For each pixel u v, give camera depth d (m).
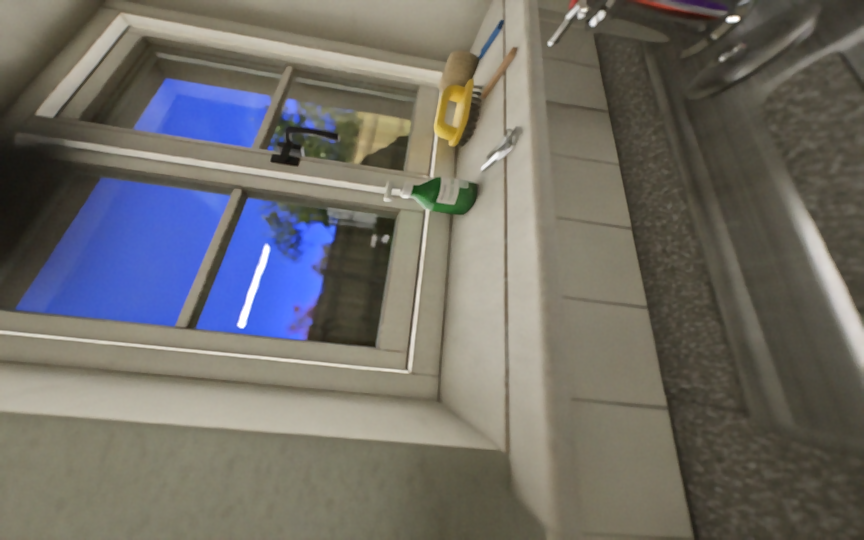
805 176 0.163
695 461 0.186
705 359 0.192
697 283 0.205
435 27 0.485
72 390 0.222
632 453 0.192
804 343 0.151
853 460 0.131
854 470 0.130
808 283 0.154
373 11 0.471
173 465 0.164
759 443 0.160
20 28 0.390
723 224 0.195
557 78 0.328
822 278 0.149
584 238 0.251
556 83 0.325
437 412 0.276
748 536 0.158
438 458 0.182
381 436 0.196
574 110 0.312
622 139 0.294
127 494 0.157
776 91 0.183
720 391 0.181
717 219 0.199
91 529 0.151
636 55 0.298
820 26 0.168
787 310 0.159
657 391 0.209
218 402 0.232
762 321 0.168
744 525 0.160
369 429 0.207
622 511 0.179
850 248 0.143
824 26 0.167
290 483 0.168
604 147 0.296
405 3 0.455
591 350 0.215
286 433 0.184
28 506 0.151
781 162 0.174
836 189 0.152
